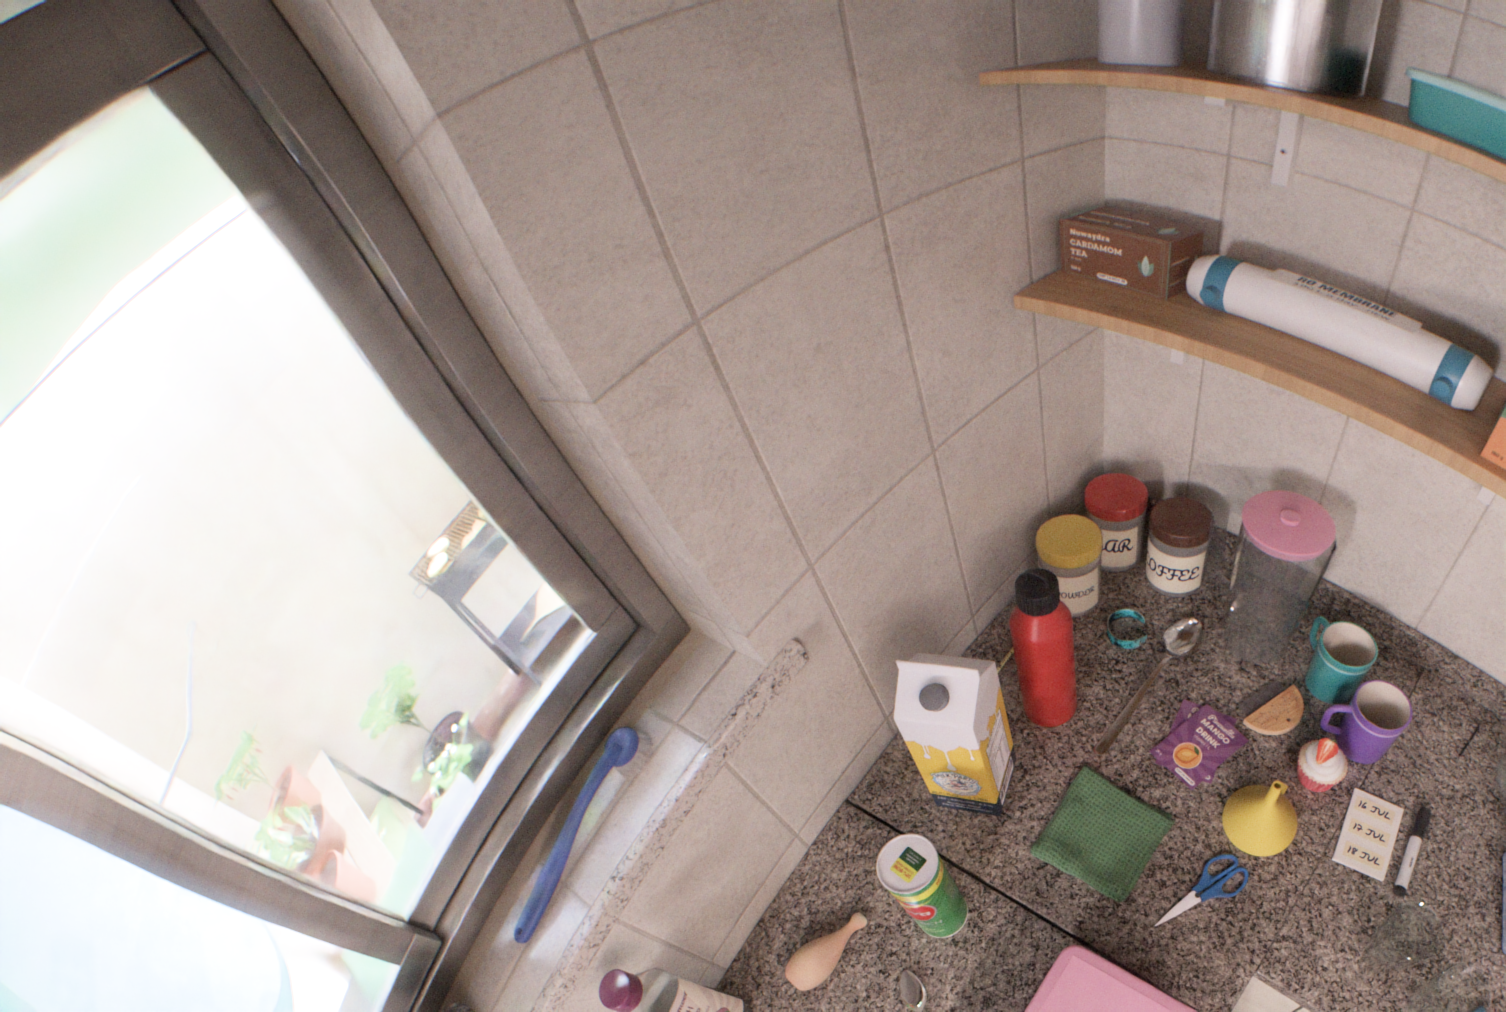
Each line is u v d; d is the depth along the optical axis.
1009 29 0.175
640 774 0.620
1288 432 0.732
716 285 0.294
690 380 0.347
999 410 0.669
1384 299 0.488
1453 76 0.155
